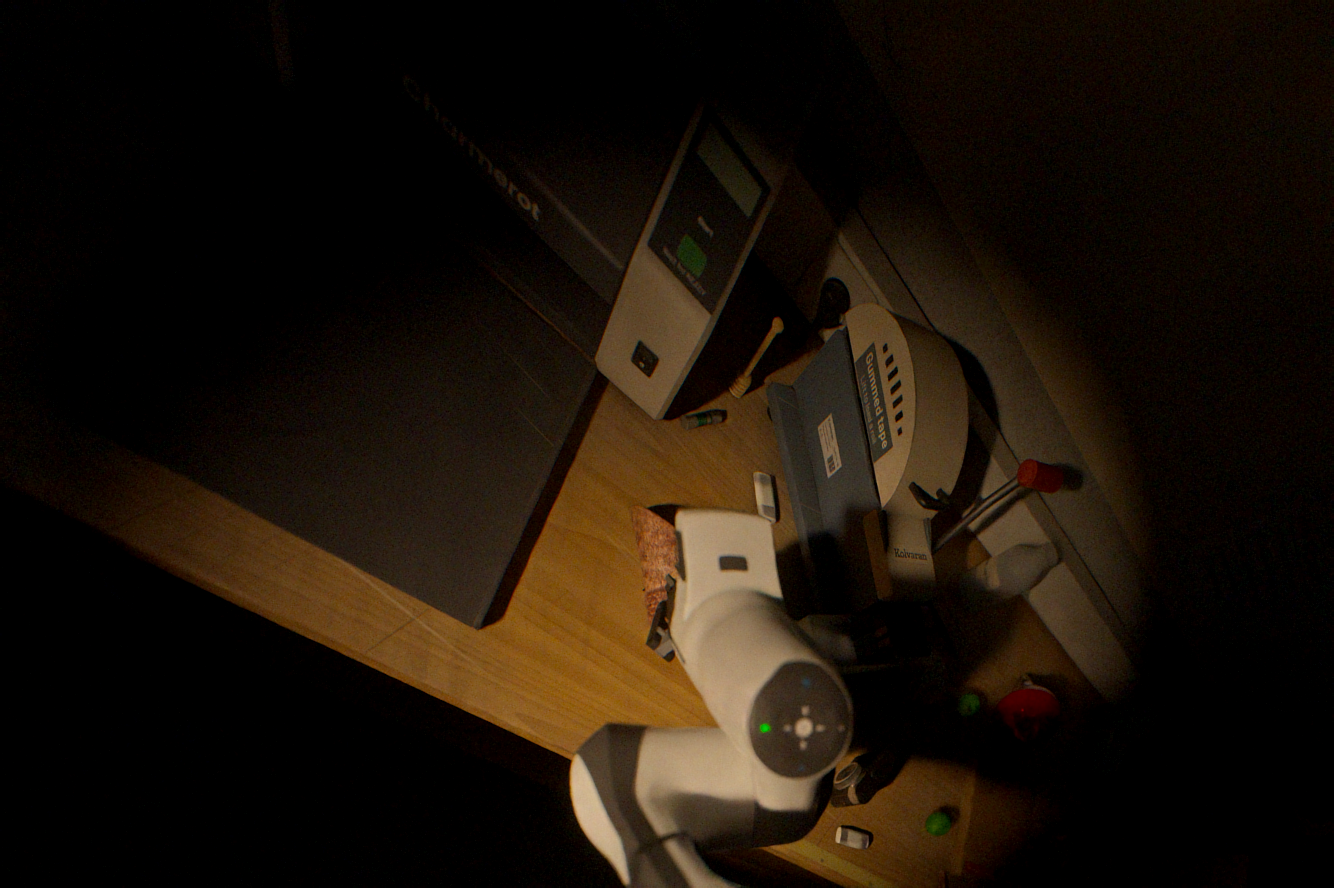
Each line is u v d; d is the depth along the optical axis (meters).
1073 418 0.807
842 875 0.820
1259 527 0.878
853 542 0.716
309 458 0.441
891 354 0.593
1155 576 1.018
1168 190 0.577
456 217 0.479
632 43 0.412
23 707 0.864
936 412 0.613
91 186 0.373
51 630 0.879
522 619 0.544
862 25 0.533
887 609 0.724
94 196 0.374
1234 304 0.645
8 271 0.354
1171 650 1.177
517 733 0.565
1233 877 1.136
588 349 0.557
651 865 0.295
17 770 0.863
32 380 0.361
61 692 0.886
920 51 0.538
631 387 0.574
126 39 0.380
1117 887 1.349
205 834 0.990
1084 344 0.720
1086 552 1.011
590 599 0.583
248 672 1.017
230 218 0.410
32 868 0.874
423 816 1.189
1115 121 0.545
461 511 0.506
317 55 0.421
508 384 0.526
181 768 0.969
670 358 0.534
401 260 0.473
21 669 0.862
